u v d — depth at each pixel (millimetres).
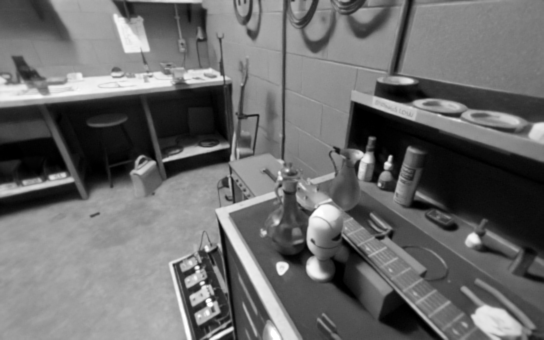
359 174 874
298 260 580
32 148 2525
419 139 760
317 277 531
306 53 1356
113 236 1944
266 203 759
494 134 487
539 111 538
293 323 470
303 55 1382
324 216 468
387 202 773
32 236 1961
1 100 1773
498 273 564
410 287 440
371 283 455
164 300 1502
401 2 860
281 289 519
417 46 846
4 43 2161
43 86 1855
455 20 741
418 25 829
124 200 2325
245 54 2028
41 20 2195
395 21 892
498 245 631
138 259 1756
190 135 2954
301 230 561
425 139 755
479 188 664
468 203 695
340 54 1147
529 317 479
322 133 1399
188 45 2762
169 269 1683
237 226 676
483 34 694
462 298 505
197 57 2853
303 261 578
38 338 1352
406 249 607
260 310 595
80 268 1704
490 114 574
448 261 579
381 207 741
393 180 874
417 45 846
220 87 2801
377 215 692
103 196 2381
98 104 2613
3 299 1541
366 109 812
